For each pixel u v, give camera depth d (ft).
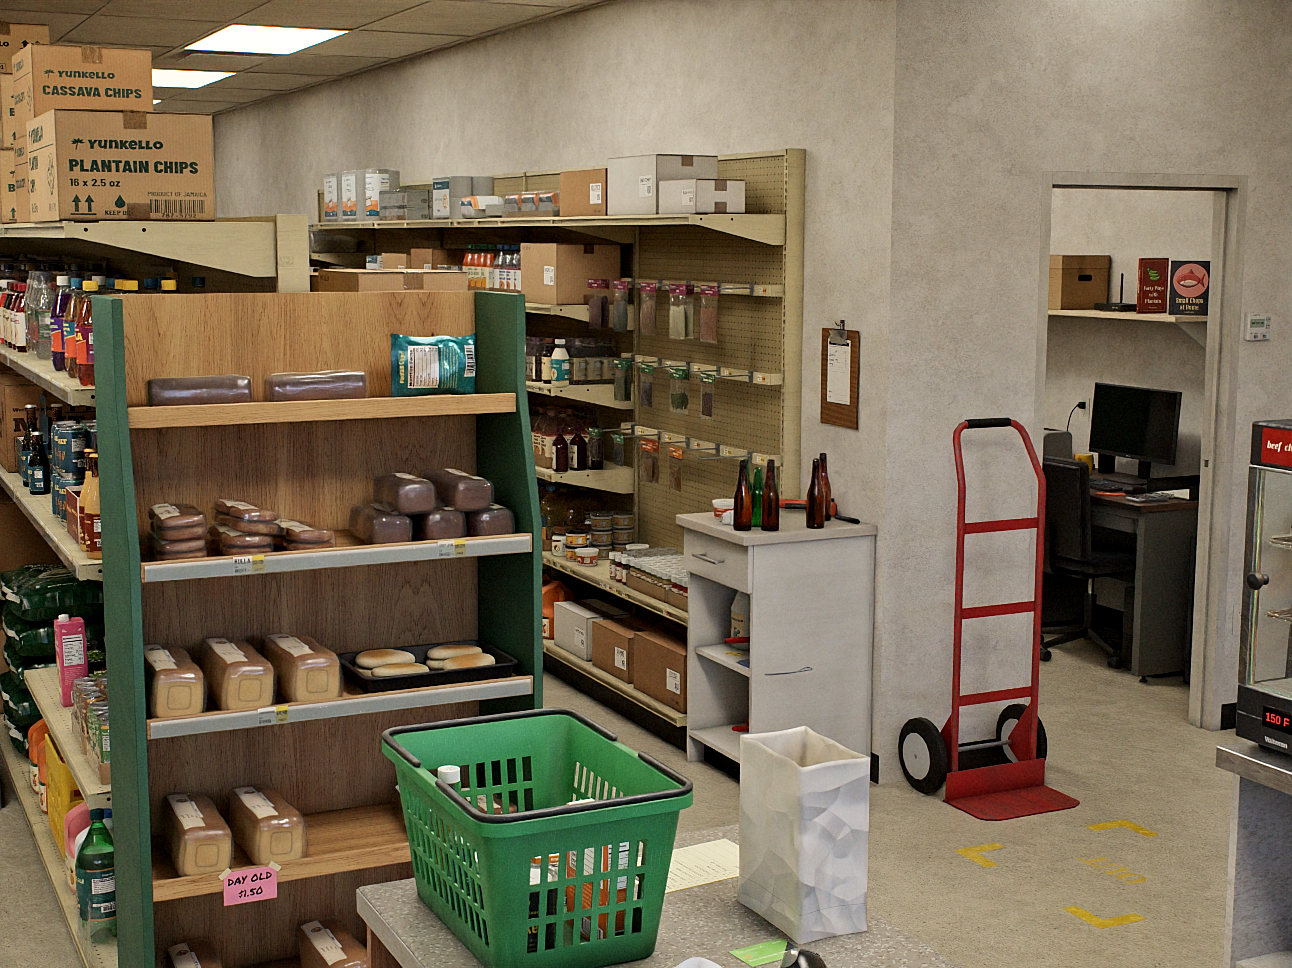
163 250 12.257
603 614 22.656
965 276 18.745
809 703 18.736
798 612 18.527
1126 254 25.963
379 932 7.815
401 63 32.558
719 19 21.358
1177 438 24.374
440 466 13.231
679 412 22.530
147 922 11.511
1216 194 20.595
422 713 13.422
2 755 18.719
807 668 18.668
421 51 30.709
